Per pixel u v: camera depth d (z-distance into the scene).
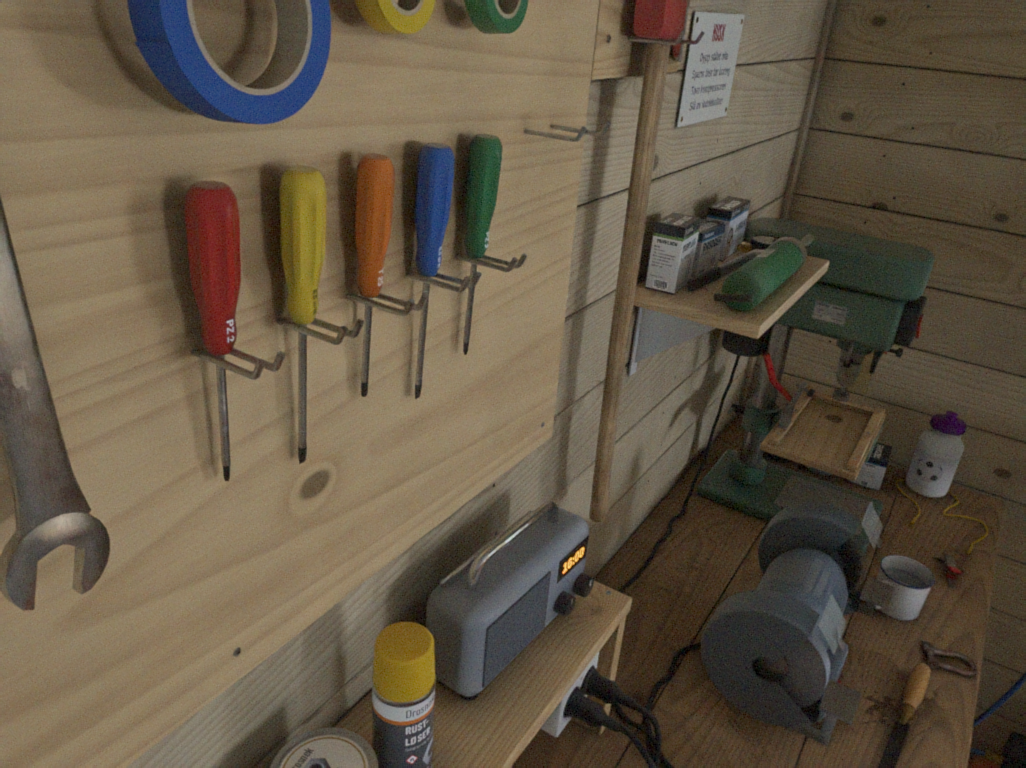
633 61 0.905
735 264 1.254
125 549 0.505
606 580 1.437
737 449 1.897
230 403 0.543
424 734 0.746
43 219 0.401
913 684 1.230
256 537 0.605
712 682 1.238
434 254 0.648
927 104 1.635
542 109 0.771
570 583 0.970
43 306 0.414
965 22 1.555
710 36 1.144
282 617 0.661
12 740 0.476
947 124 1.628
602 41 0.831
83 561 0.428
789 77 1.567
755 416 1.639
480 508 0.978
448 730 0.836
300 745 0.710
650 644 1.302
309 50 0.455
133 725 0.555
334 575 0.706
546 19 0.731
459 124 0.667
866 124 1.708
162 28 0.380
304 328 0.545
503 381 0.867
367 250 0.582
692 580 1.454
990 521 1.697
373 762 0.699
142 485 0.501
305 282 0.533
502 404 0.881
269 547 0.621
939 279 1.732
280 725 0.756
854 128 1.723
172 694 0.578
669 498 1.689
